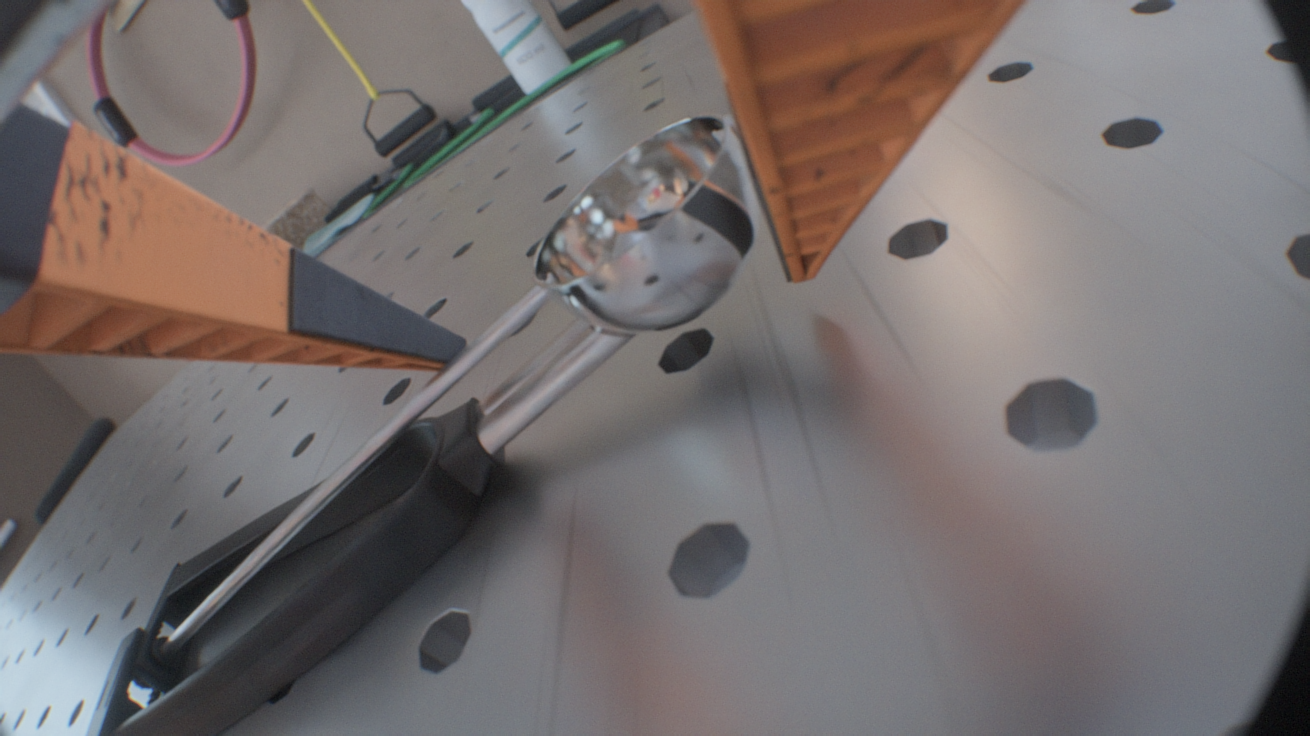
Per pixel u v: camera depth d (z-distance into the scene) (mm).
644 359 134
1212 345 62
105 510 380
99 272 59
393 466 143
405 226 417
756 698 67
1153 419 62
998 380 80
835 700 62
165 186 69
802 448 92
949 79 51
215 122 967
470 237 290
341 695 104
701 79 282
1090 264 83
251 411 299
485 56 909
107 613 216
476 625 101
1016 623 56
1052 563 58
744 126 55
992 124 126
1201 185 79
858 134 60
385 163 1016
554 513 112
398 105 956
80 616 239
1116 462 61
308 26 876
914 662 60
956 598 63
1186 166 83
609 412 126
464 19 875
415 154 917
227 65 908
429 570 119
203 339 89
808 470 89
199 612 134
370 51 903
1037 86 126
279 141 991
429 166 768
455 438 122
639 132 267
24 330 67
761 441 98
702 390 115
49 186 53
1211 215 74
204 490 251
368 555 114
